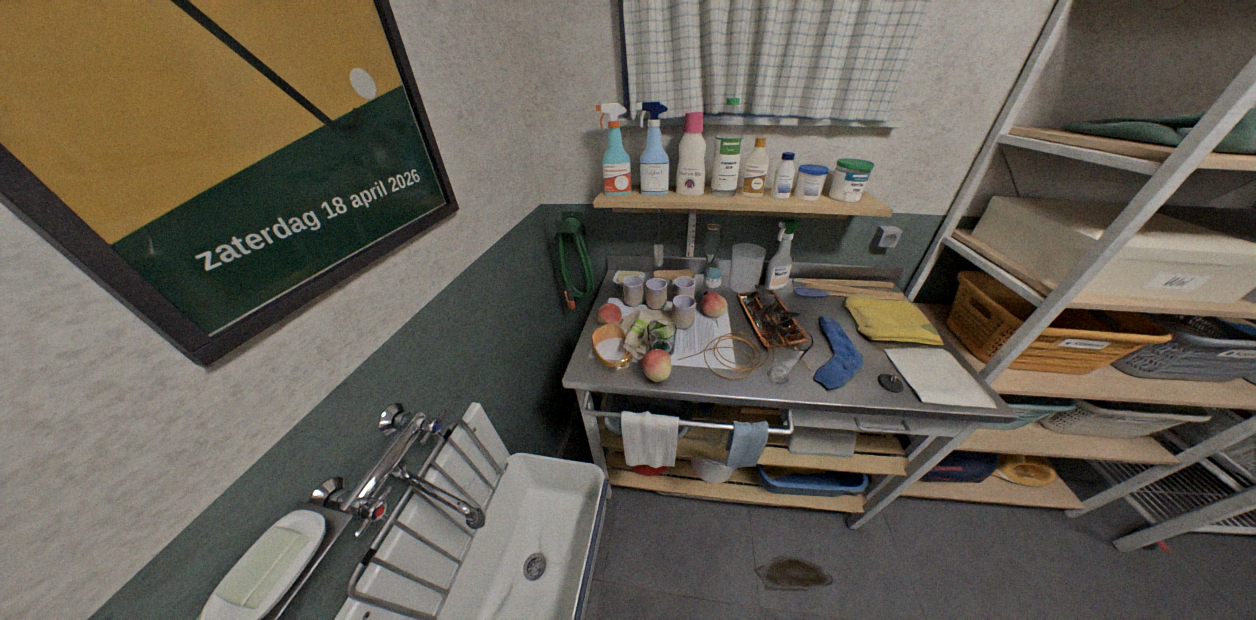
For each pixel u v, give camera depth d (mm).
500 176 896
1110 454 910
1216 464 1253
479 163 795
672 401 1173
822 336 910
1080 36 656
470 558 758
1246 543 1012
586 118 969
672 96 854
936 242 985
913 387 730
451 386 740
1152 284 600
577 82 911
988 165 820
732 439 749
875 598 1021
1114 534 1090
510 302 1002
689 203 906
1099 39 651
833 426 812
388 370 563
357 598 462
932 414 687
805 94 803
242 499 351
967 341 931
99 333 247
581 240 1174
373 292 526
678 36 757
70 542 231
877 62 735
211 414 324
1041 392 785
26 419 212
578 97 936
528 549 905
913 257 1060
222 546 331
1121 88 693
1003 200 813
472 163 768
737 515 1283
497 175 881
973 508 1221
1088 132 629
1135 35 633
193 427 309
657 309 1050
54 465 224
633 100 876
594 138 1003
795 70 766
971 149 838
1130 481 984
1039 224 715
